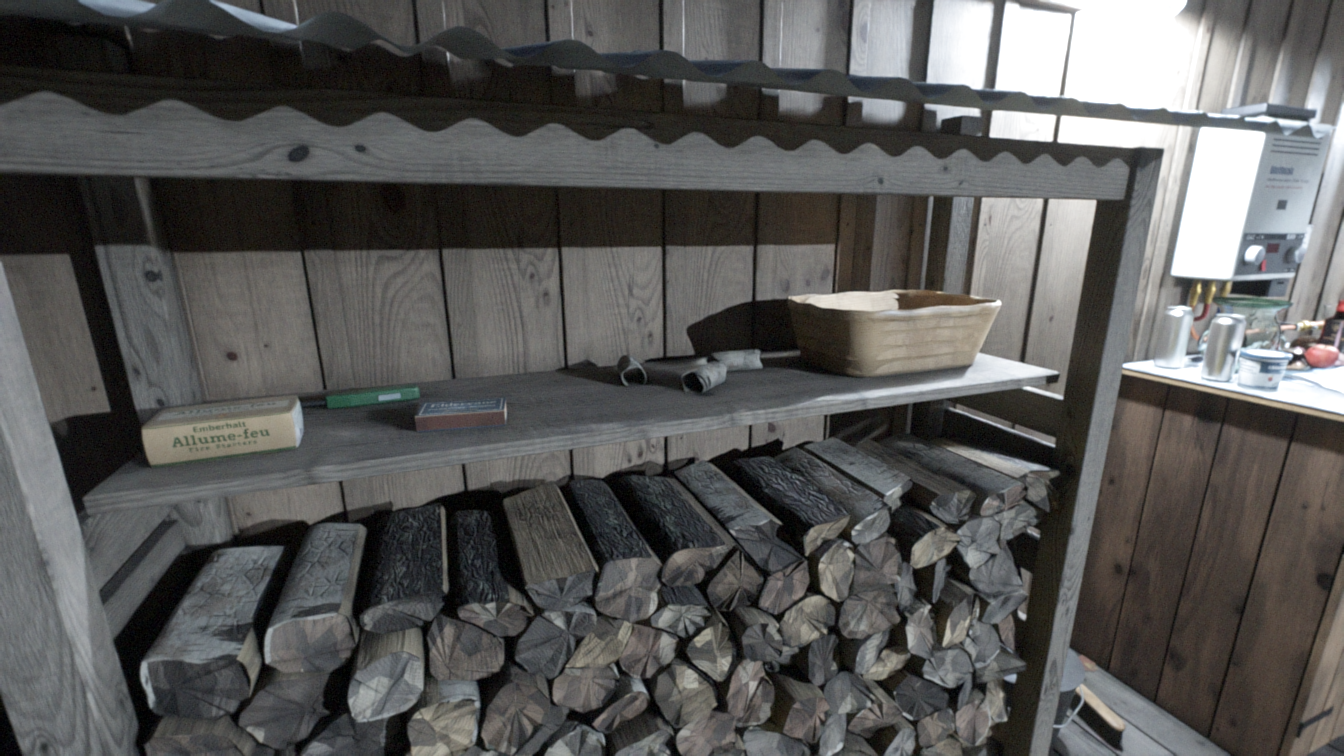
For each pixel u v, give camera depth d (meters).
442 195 0.982
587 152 0.644
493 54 0.520
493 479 1.138
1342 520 1.348
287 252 0.927
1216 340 1.548
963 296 1.225
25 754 0.573
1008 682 1.504
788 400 0.932
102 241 0.788
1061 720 1.527
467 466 1.105
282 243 0.922
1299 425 1.400
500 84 0.982
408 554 0.846
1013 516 1.157
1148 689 1.779
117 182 0.780
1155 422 1.687
